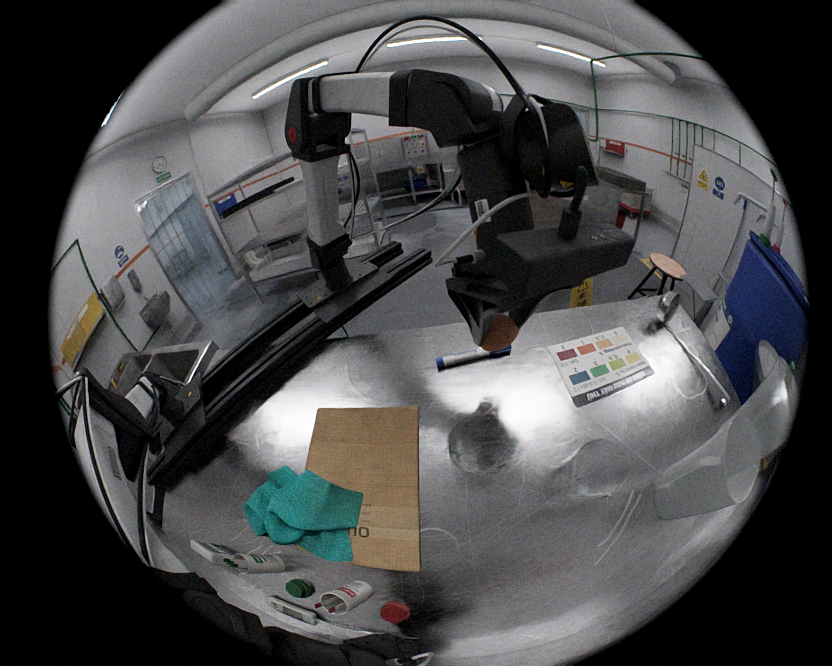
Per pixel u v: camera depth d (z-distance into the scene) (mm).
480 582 144
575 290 1420
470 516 218
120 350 895
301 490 240
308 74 2198
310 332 456
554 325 428
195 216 6801
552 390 330
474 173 169
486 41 1865
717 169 490
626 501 168
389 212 4121
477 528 204
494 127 134
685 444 179
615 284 1795
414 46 2067
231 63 741
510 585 132
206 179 2168
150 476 160
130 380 574
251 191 3397
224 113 1966
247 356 464
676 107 988
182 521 139
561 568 131
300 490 239
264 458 292
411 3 647
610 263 132
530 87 3066
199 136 1657
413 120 157
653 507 138
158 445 256
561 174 130
